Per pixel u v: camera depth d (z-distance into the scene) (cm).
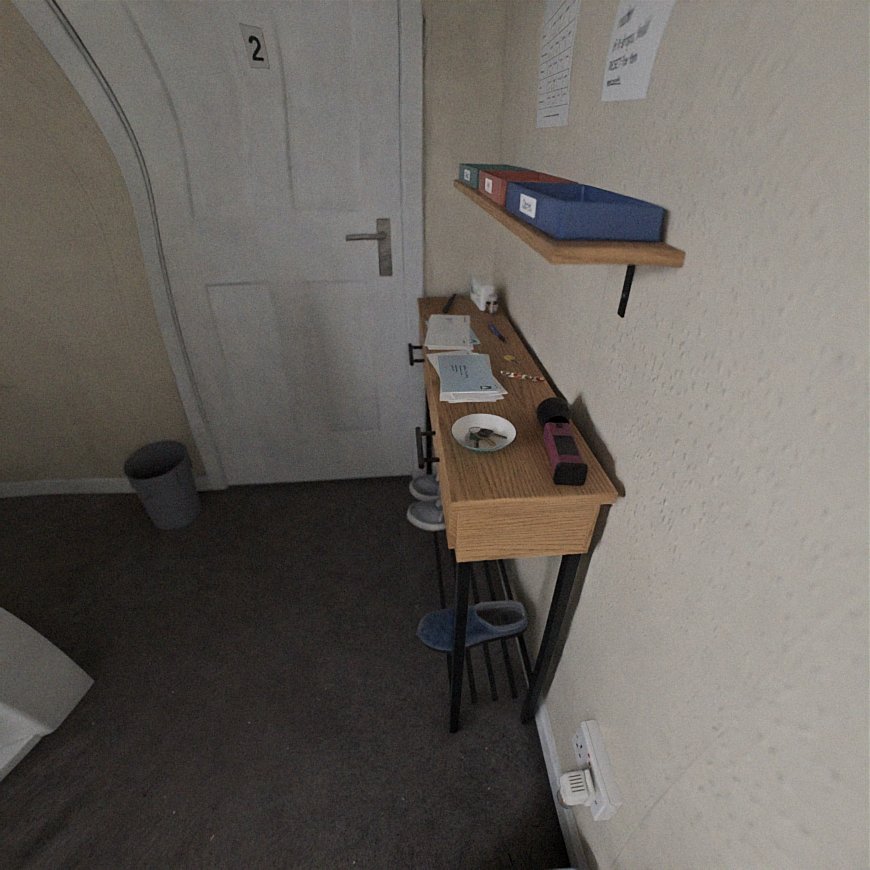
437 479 156.3
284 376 164.9
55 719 108.4
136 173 119.7
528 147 103.8
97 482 178.8
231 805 94.4
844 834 35.5
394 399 174.1
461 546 70.0
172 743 103.9
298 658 127.5
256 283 145.4
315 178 130.1
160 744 103.8
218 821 92.9
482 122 125.8
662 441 56.3
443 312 127.4
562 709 96.8
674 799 52.4
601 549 75.6
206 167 123.5
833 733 33.4
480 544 70.2
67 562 149.7
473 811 94.0
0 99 114.5
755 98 36.6
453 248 145.3
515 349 106.9
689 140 44.6
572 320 83.7
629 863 66.3
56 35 108.1
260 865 88.2
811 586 32.8
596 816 68.6
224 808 94.2
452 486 64.7
